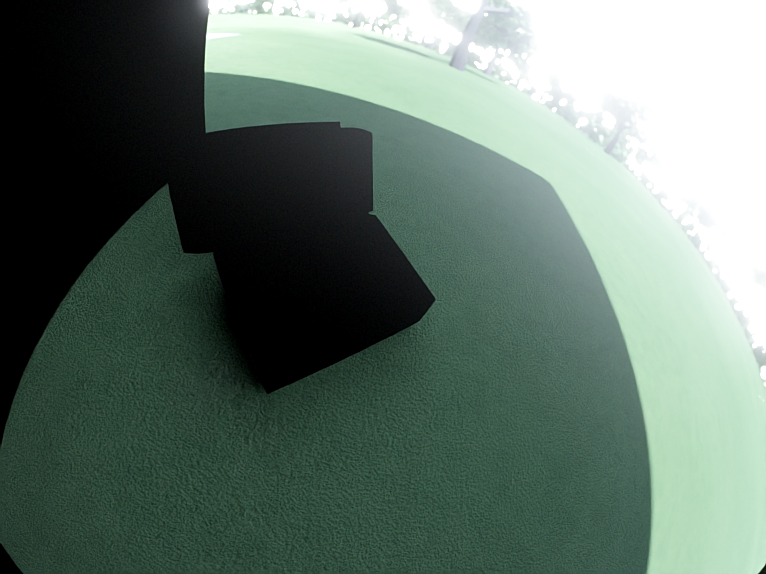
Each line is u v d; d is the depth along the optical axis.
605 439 0.664
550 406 0.697
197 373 0.478
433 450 0.540
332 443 0.492
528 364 0.775
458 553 0.387
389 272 0.782
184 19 0.426
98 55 0.237
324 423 0.513
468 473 0.521
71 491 0.167
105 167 0.453
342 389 0.573
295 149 0.694
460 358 0.717
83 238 0.445
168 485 0.312
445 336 0.748
